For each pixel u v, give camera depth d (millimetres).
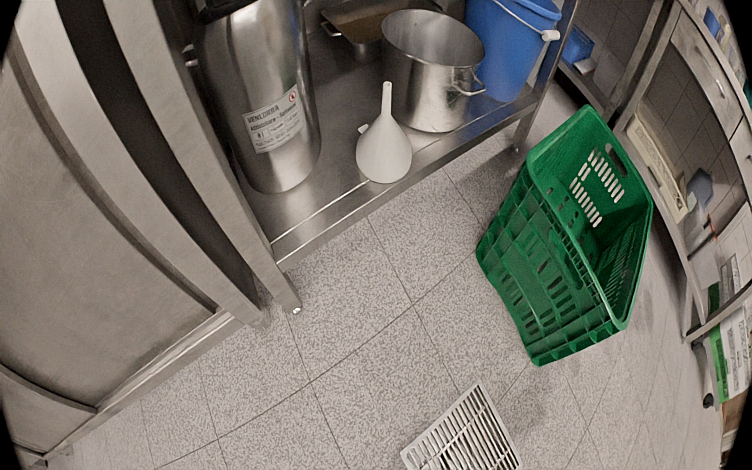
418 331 586
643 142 683
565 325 406
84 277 157
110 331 230
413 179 507
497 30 466
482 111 588
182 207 232
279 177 434
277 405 506
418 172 500
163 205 187
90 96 80
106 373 258
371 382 538
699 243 354
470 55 529
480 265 649
